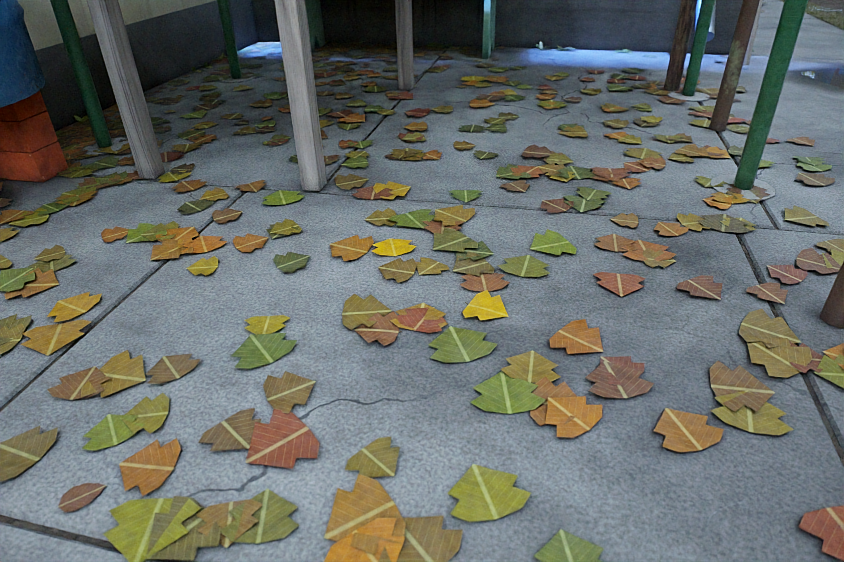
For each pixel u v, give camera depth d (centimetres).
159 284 129.5
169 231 149.6
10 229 152.5
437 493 81.8
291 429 92.0
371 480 83.2
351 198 165.8
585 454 87.0
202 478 84.6
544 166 181.8
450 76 283.1
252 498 81.1
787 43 142.5
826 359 102.7
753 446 87.4
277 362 106.2
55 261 138.5
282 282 129.1
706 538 74.9
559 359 105.4
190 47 303.3
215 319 117.9
